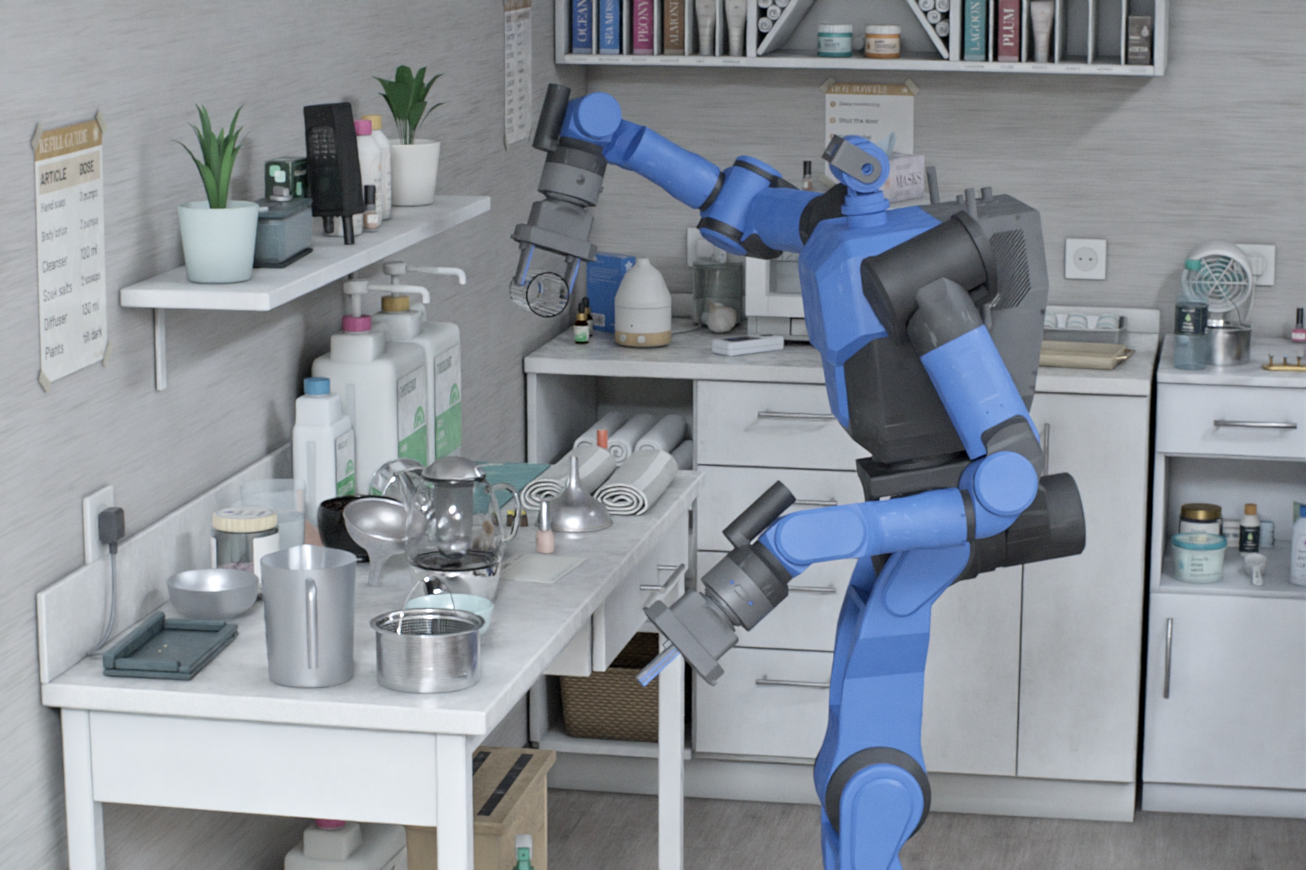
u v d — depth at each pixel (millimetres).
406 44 4928
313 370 4405
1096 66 5770
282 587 3459
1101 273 6145
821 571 5788
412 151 4552
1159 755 5814
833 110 6196
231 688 3481
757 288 5925
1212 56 6026
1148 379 5595
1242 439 5667
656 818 5864
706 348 5927
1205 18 6015
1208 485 6182
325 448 4267
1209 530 5932
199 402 4014
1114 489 5647
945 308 3631
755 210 4267
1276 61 6003
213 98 4015
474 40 5359
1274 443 5657
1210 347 5751
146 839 3868
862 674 3941
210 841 4118
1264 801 5856
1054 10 6062
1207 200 6083
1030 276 3817
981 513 3623
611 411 6394
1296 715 5746
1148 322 6140
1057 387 5621
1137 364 5760
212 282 3739
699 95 6246
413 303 4711
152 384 3834
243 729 3480
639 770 6009
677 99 6256
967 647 5760
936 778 5893
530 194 5829
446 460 3834
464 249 5354
